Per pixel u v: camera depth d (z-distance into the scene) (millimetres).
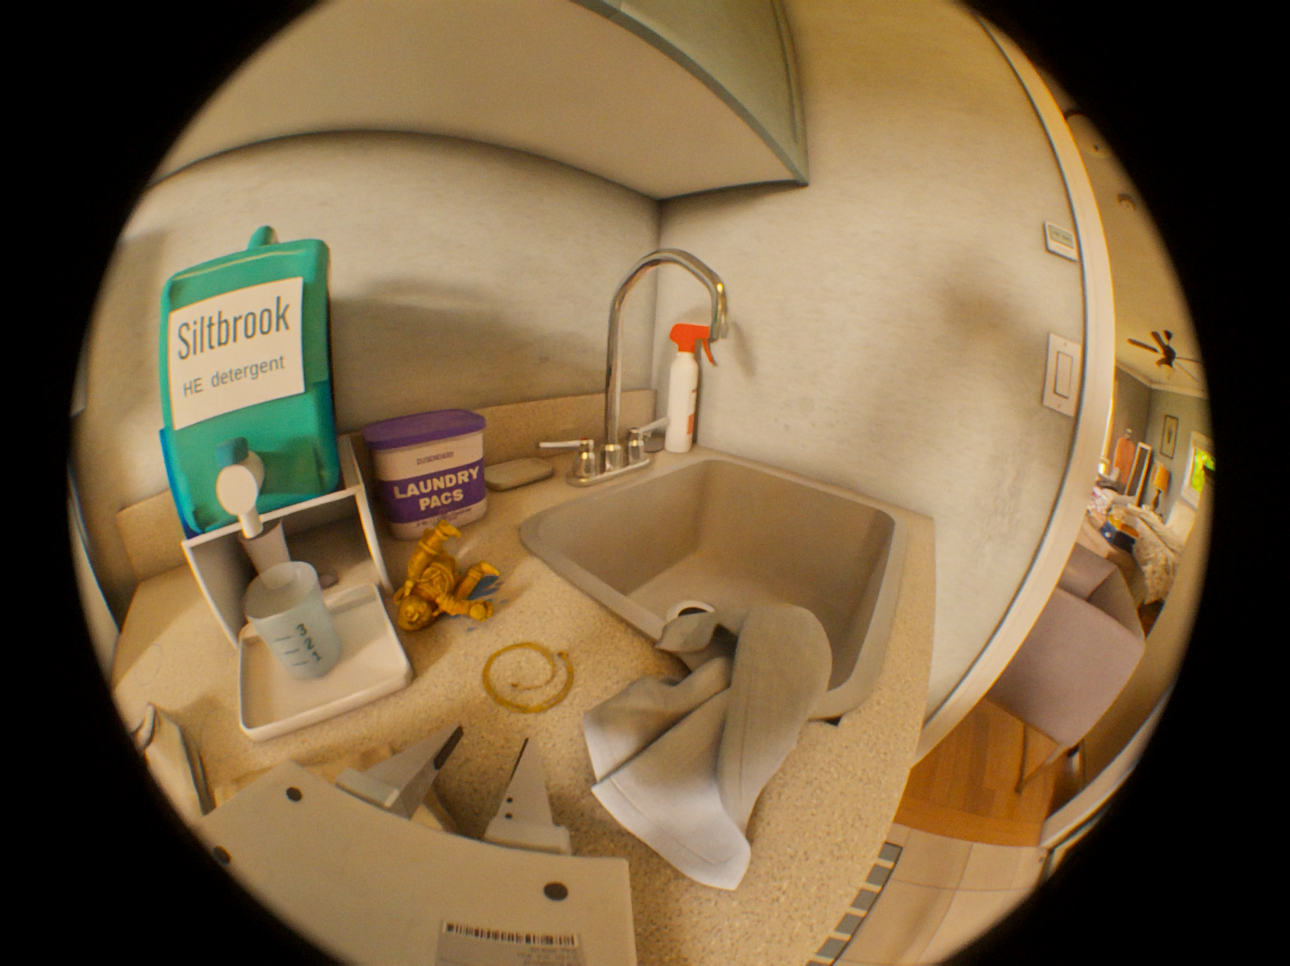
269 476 147
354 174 236
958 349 369
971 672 393
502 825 67
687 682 160
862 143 338
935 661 463
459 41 114
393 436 305
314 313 146
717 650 212
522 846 61
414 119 229
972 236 286
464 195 368
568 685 200
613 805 116
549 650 227
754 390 634
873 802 107
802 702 131
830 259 467
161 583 114
